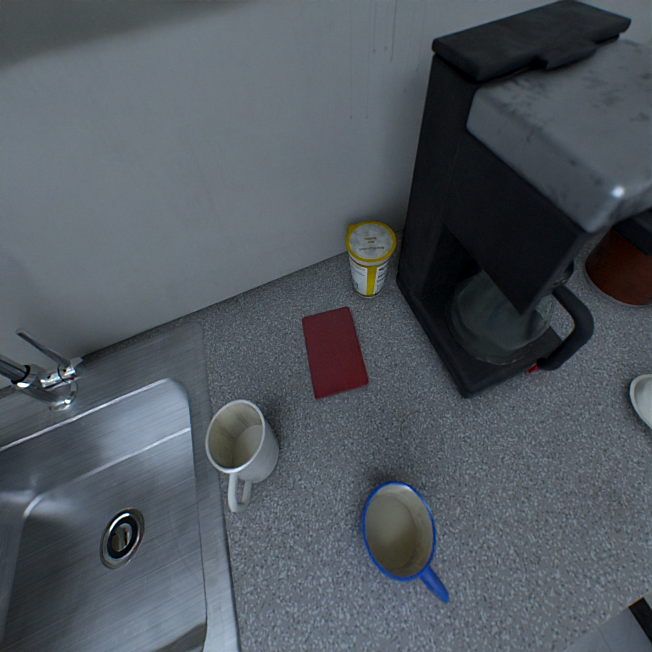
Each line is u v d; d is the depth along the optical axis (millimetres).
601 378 464
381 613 351
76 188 381
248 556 390
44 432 503
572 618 335
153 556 546
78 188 381
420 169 386
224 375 525
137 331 585
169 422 621
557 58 261
